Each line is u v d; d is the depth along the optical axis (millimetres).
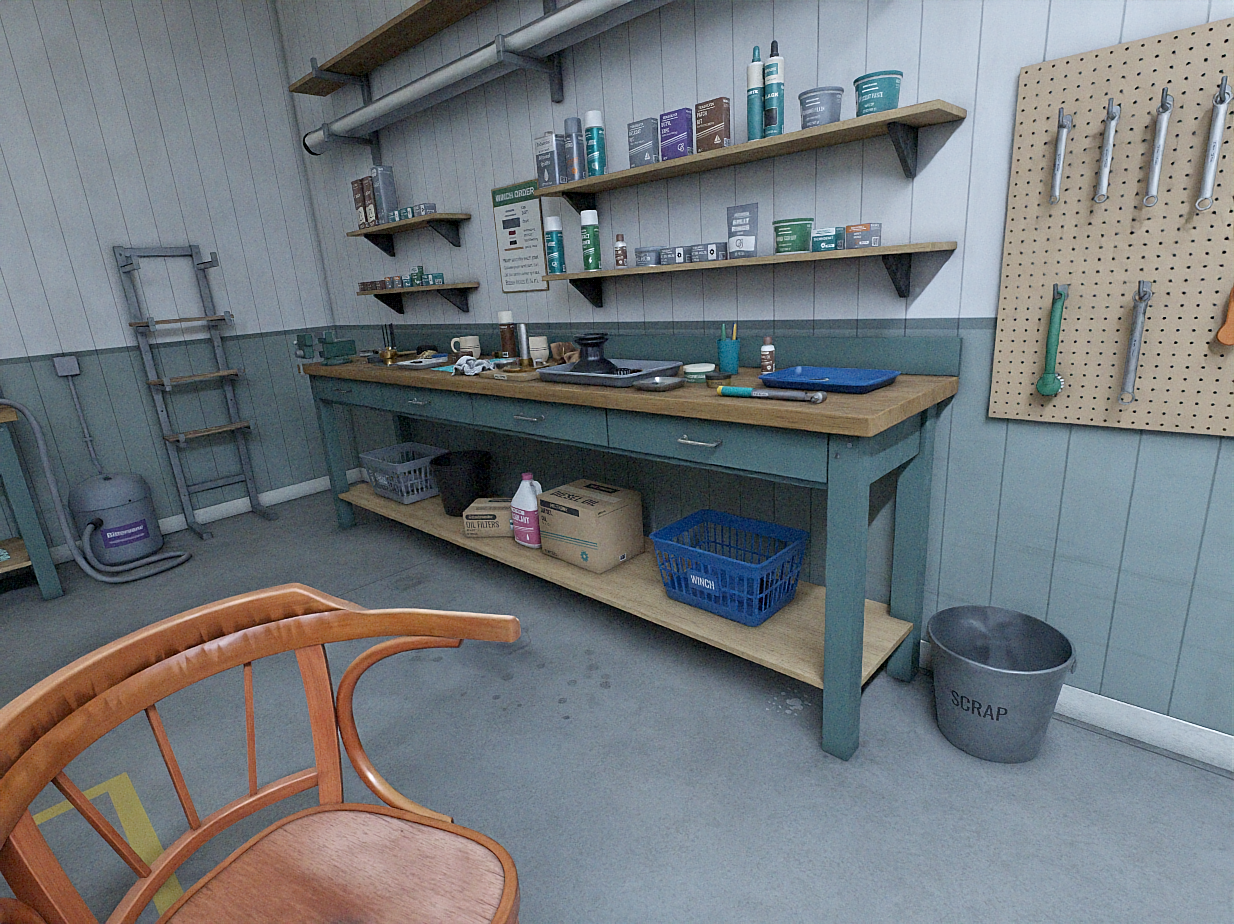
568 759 1729
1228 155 1279
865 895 1299
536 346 2668
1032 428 1646
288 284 3996
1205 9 1266
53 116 3131
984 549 1798
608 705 1936
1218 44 1252
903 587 1872
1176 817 1422
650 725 1836
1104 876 1302
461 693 2045
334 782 1038
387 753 1802
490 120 2735
